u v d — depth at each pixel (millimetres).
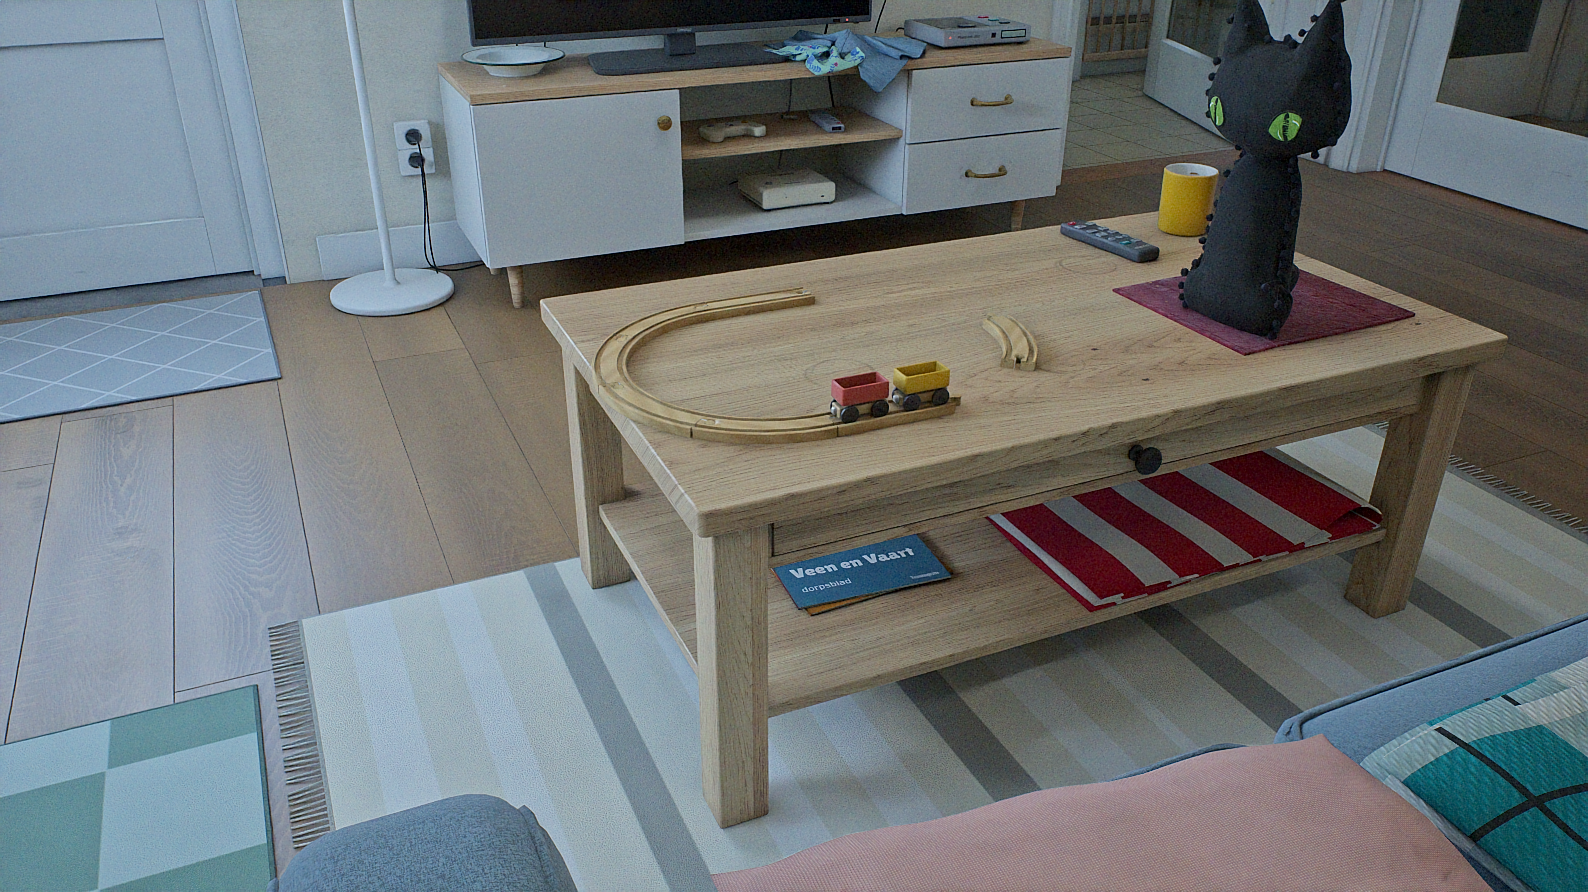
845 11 2941
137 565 1852
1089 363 1466
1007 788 1434
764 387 1399
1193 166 1924
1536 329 2740
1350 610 1759
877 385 1288
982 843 642
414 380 2455
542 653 1656
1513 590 1807
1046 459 1305
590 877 1310
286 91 2764
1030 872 618
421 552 1889
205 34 2723
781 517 1190
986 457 1268
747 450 1261
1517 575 1842
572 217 2712
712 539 1194
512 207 2647
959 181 3091
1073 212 3515
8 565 1849
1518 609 1764
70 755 1472
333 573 1836
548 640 1682
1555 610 1762
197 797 1412
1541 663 970
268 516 1982
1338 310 1617
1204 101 4428
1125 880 610
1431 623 1732
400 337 2653
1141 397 1382
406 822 579
